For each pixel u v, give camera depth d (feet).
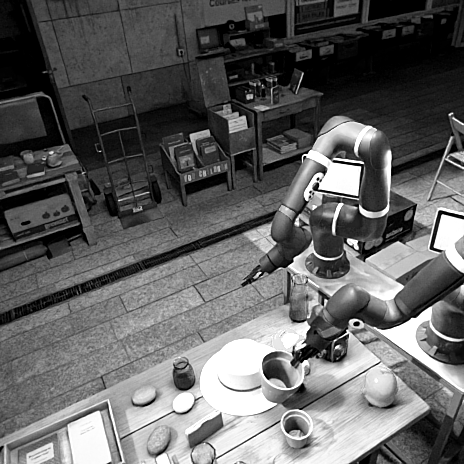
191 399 4.610
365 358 4.960
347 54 22.447
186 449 4.234
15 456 4.310
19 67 29.510
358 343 5.153
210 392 4.751
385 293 5.819
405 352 5.021
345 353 5.006
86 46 19.167
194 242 11.629
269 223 12.094
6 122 10.994
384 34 22.961
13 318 9.706
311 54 21.381
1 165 10.904
